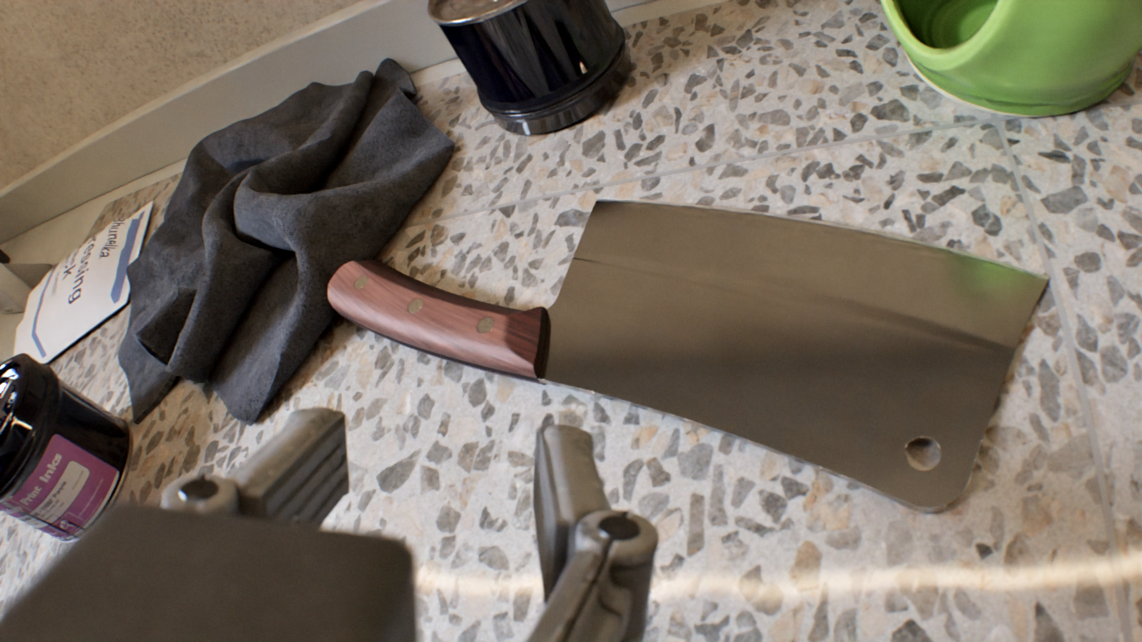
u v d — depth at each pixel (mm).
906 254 244
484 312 286
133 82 537
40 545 359
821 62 325
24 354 336
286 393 339
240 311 368
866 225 262
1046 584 169
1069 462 184
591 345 269
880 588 189
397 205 366
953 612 176
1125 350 193
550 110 358
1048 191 237
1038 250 226
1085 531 171
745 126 319
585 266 293
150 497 339
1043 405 197
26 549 363
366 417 308
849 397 221
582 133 364
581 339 272
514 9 314
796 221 270
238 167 475
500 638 225
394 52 470
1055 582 168
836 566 198
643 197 318
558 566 131
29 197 658
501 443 272
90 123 583
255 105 524
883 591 188
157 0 464
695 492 230
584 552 119
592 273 290
